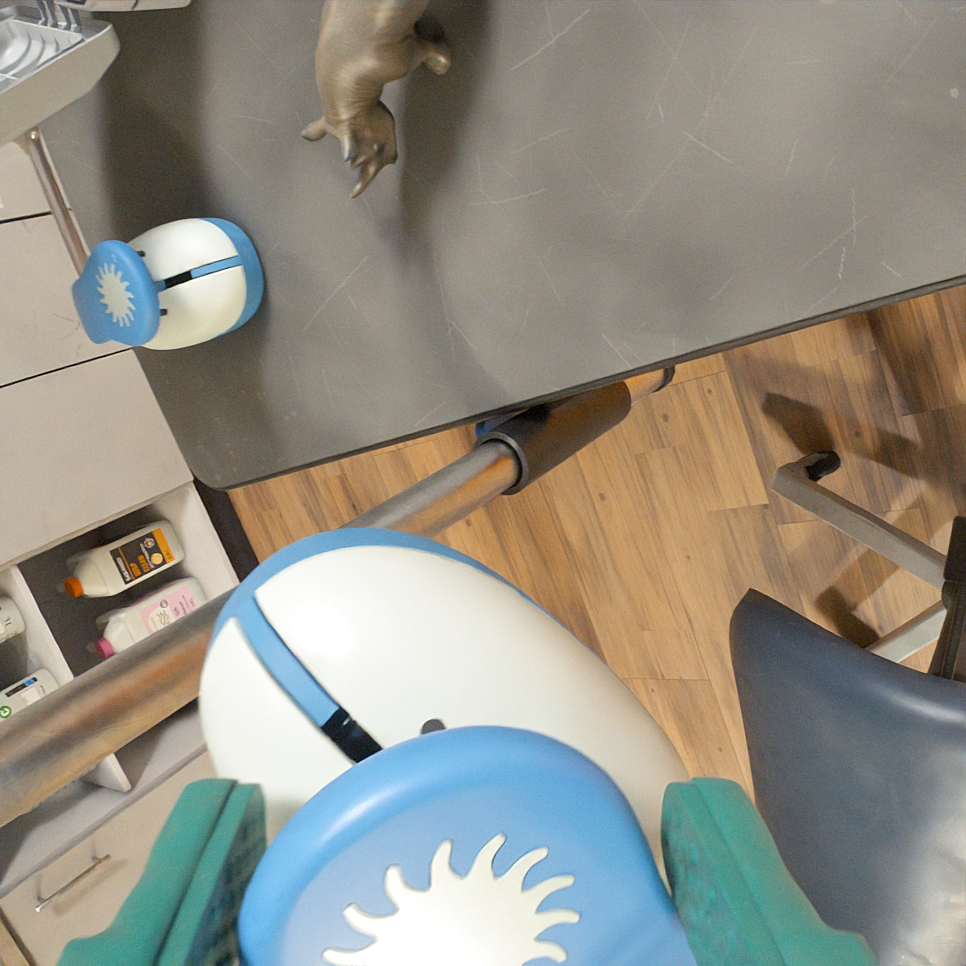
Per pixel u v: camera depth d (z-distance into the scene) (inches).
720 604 49.99
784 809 26.12
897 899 23.06
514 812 3.86
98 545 76.41
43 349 65.10
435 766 3.73
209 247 17.29
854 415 40.96
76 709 8.93
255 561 79.53
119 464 68.40
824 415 41.86
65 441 65.39
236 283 17.58
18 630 64.40
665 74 11.50
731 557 48.26
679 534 49.78
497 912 4.01
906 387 38.98
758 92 10.86
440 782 3.70
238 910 4.23
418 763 3.74
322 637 5.21
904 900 22.94
